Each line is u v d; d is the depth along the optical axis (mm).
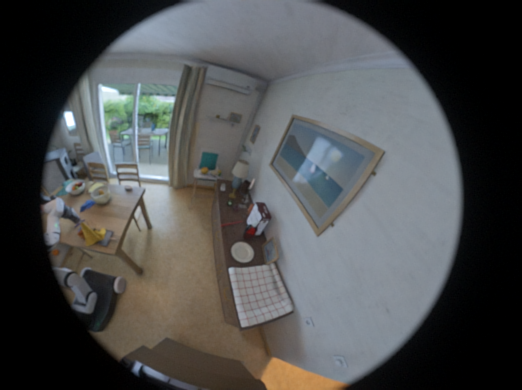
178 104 1384
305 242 795
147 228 1512
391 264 275
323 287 568
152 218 1682
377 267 329
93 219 593
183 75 1061
